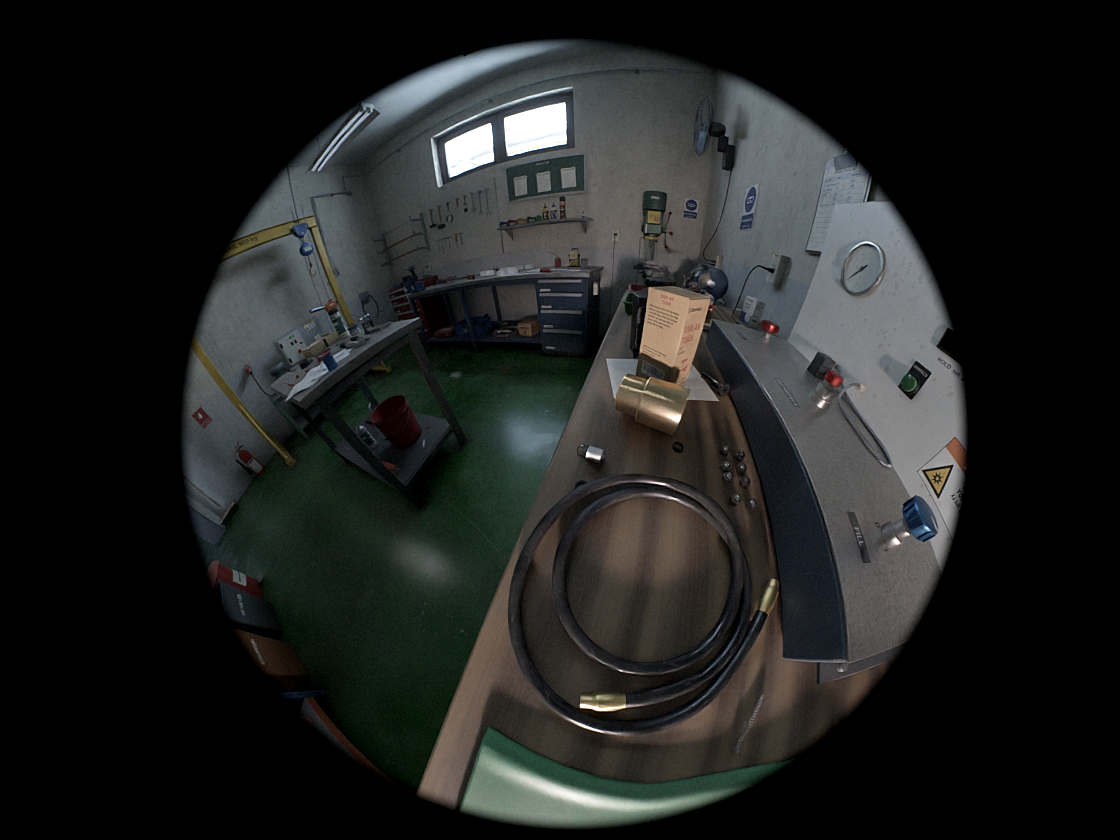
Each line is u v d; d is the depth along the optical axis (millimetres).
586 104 748
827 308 227
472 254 2125
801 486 134
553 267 1998
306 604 545
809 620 77
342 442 1214
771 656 87
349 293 1941
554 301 1812
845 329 194
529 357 2255
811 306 270
